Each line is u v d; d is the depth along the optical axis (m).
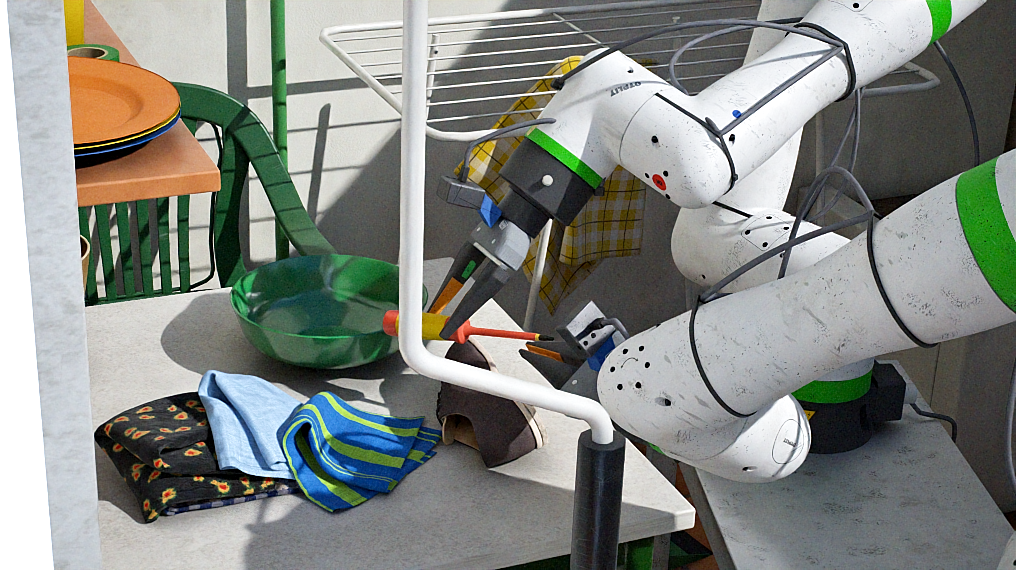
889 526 1.994
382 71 2.985
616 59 1.928
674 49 3.020
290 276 2.205
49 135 0.643
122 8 2.761
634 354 1.527
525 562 1.776
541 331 3.335
